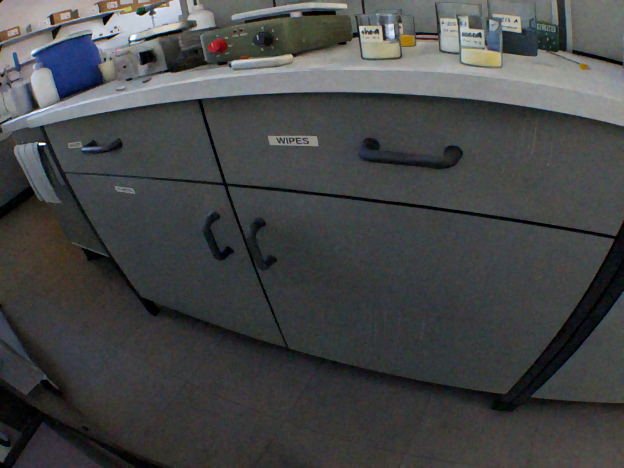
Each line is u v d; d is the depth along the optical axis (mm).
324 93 393
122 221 811
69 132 656
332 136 432
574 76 315
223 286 810
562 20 630
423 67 304
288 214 559
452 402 821
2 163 2099
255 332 924
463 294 527
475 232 442
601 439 569
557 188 349
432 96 345
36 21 2036
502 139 343
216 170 554
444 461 669
